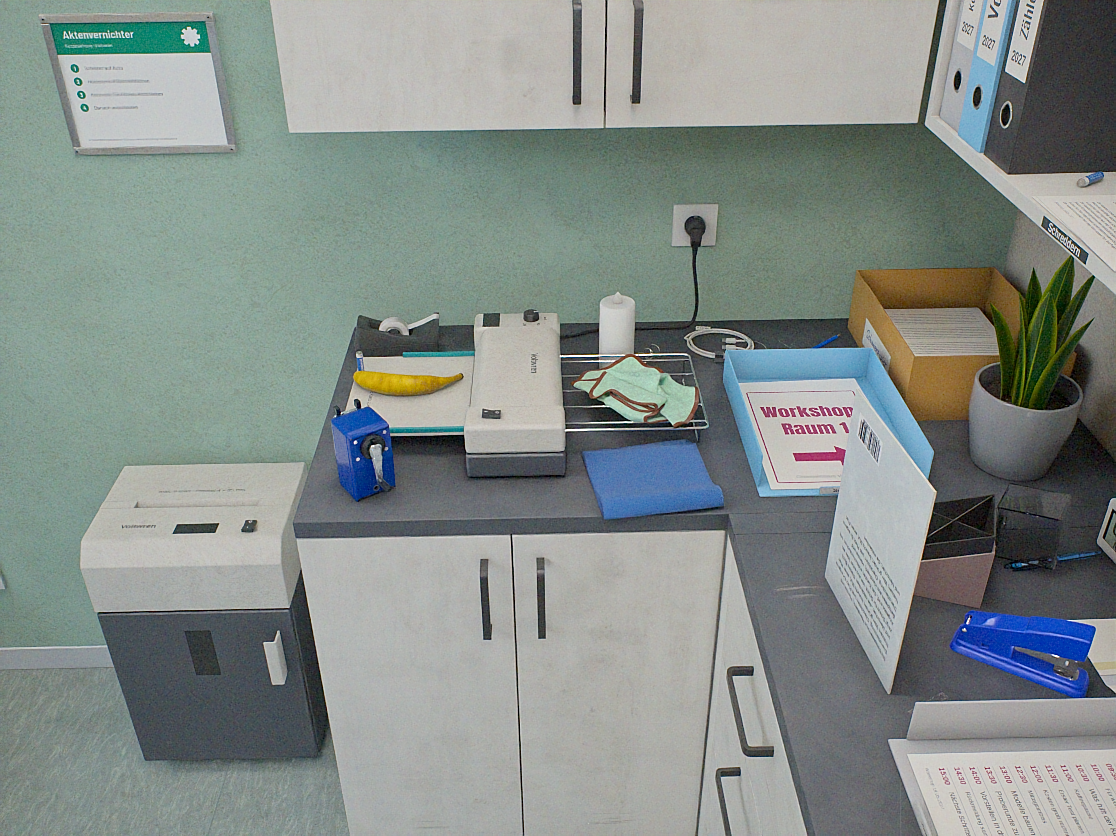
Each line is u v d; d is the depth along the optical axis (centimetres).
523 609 158.3
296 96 147.1
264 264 193.8
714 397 177.0
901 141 184.0
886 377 170.8
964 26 138.1
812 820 105.5
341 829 209.0
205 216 188.6
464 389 170.6
